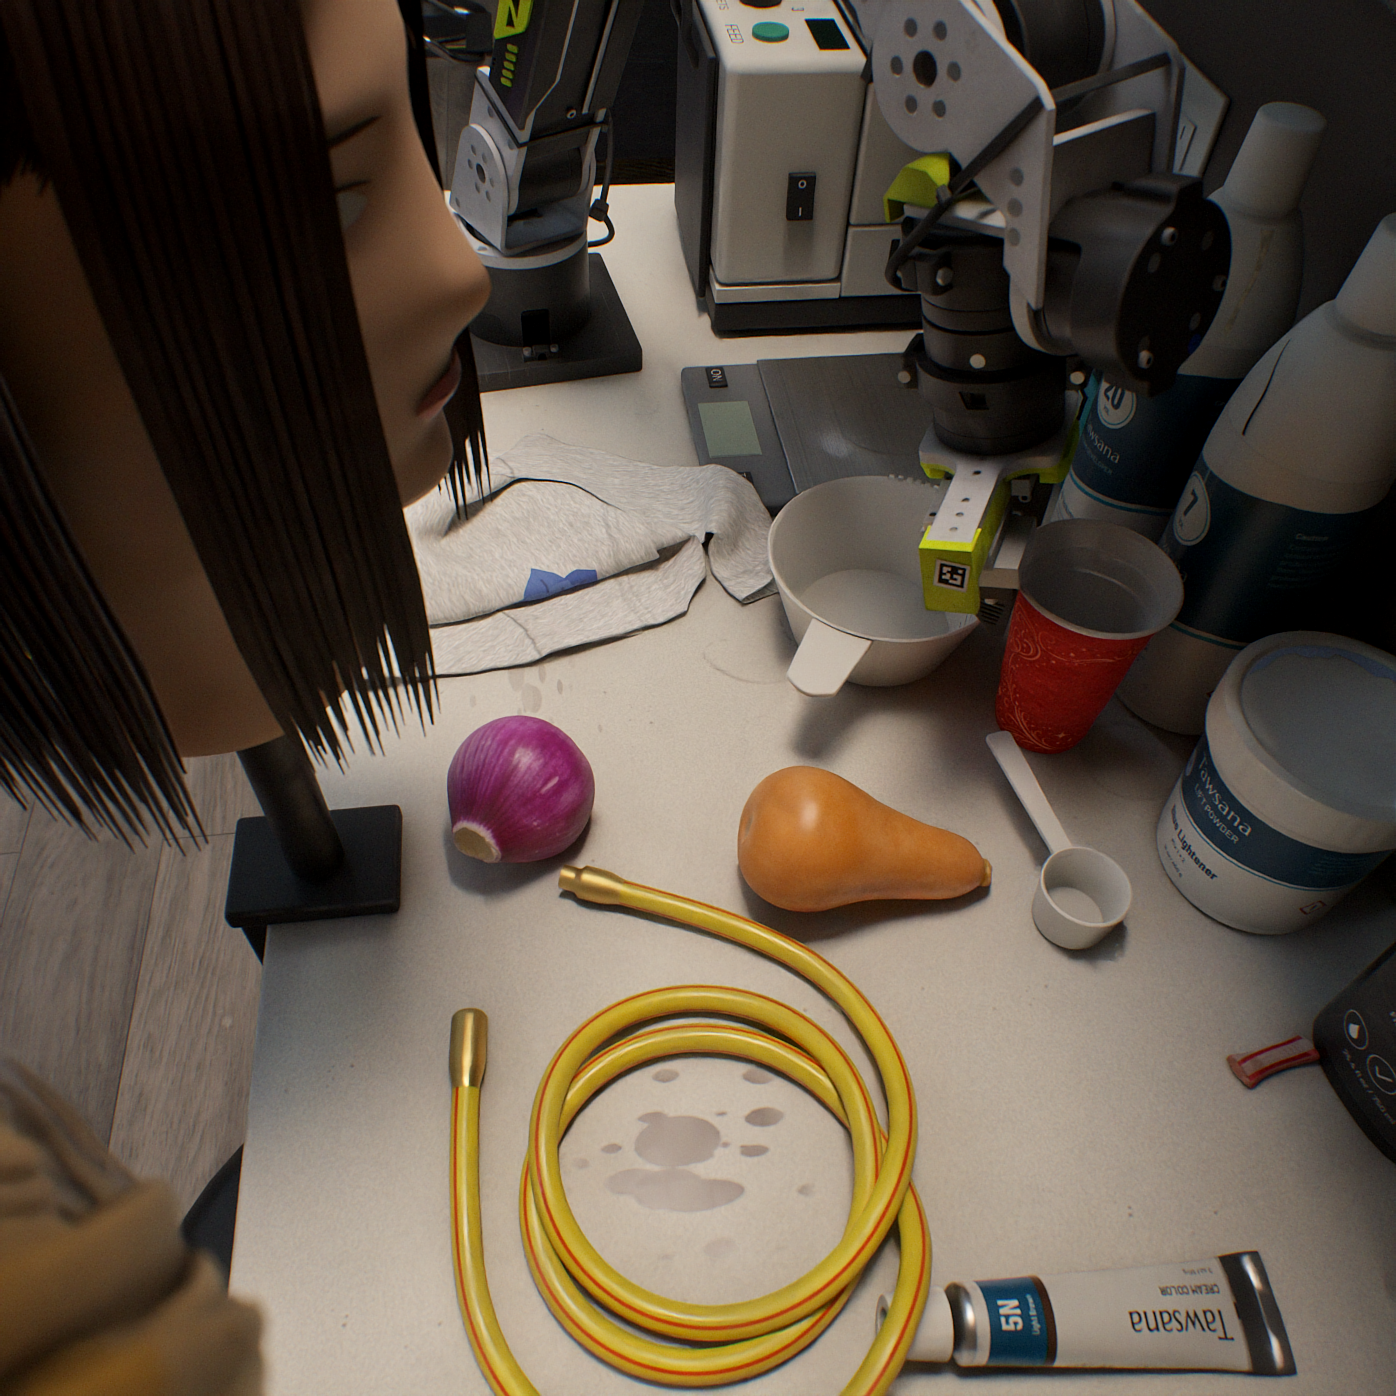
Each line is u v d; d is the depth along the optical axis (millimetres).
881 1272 438
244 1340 82
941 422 489
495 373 779
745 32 720
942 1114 478
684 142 846
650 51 1872
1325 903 512
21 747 305
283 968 510
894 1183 431
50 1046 1295
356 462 281
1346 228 571
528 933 526
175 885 1434
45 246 224
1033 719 581
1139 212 372
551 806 519
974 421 473
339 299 249
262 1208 445
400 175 268
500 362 786
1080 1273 427
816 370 785
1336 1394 415
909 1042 498
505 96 647
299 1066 482
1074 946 525
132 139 205
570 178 722
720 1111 476
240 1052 1299
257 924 519
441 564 637
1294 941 536
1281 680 493
